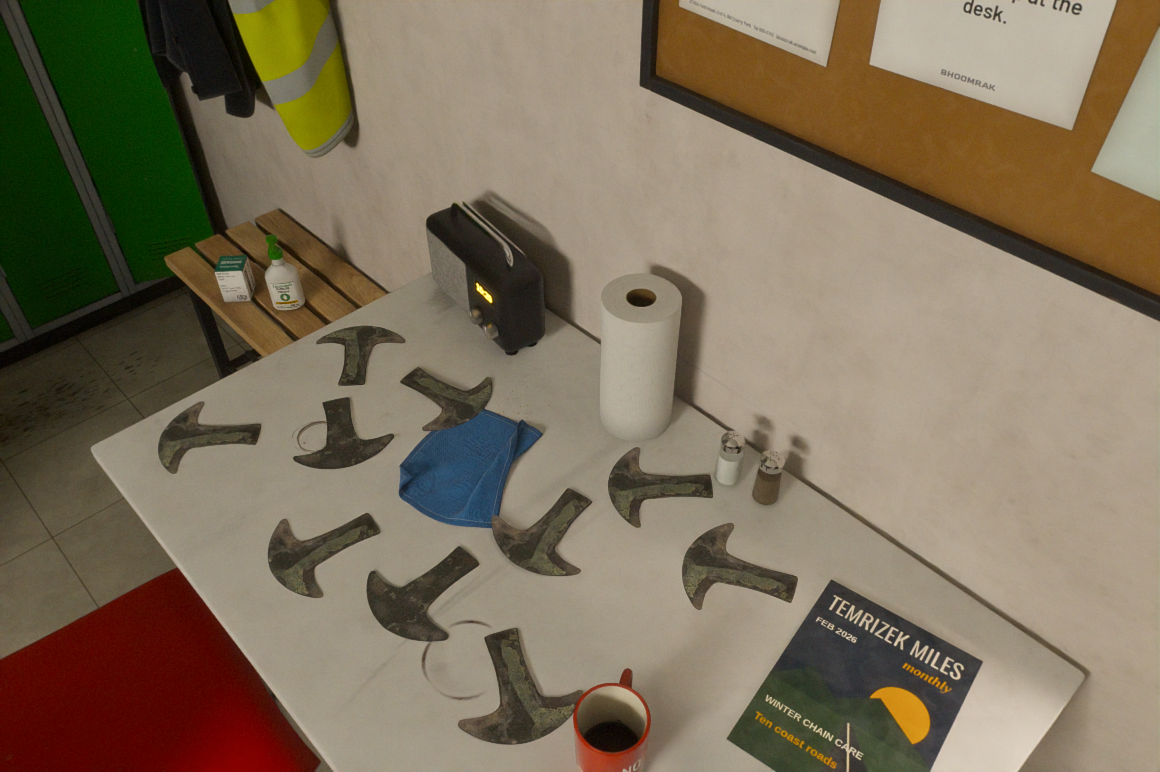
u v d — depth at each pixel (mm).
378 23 1620
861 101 980
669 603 1199
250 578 1232
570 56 1292
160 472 1368
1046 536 1083
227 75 1957
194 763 1333
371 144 1858
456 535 1280
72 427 2458
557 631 1170
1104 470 984
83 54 2313
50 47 2279
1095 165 833
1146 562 1000
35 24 2236
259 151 2320
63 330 2696
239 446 1404
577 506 1312
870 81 960
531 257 1619
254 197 2508
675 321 1275
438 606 1198
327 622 1182
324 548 1265
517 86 1414
